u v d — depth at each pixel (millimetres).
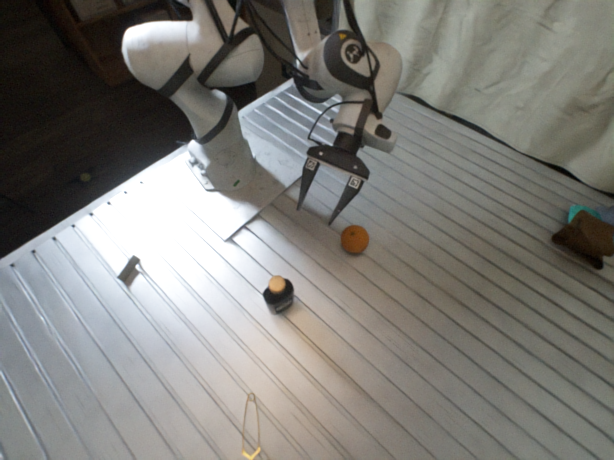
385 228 755
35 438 506
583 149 820
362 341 604
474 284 677
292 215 767
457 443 526
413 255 713
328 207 788
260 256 701
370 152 899
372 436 520
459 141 935
